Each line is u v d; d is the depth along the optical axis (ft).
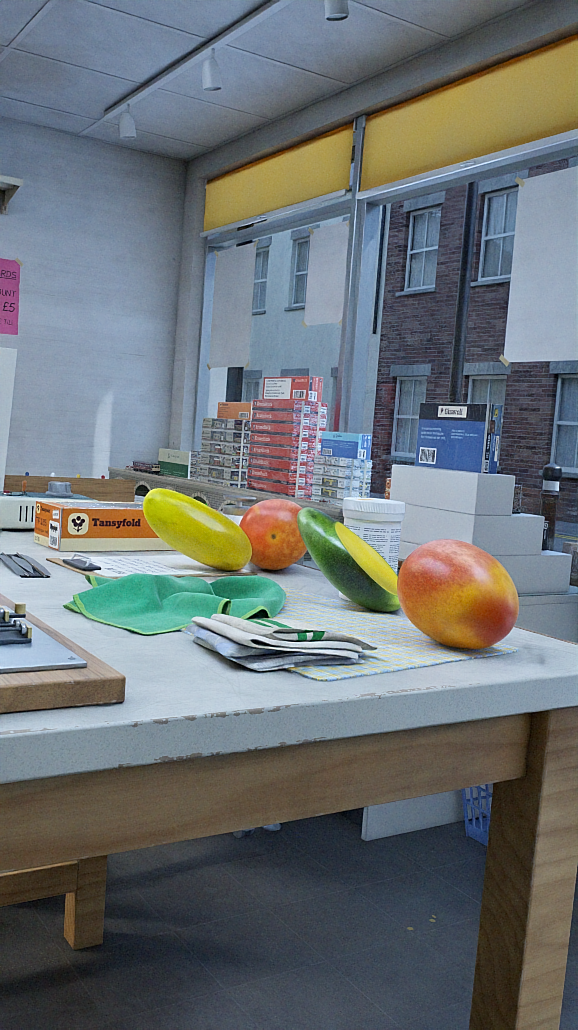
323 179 13.129
